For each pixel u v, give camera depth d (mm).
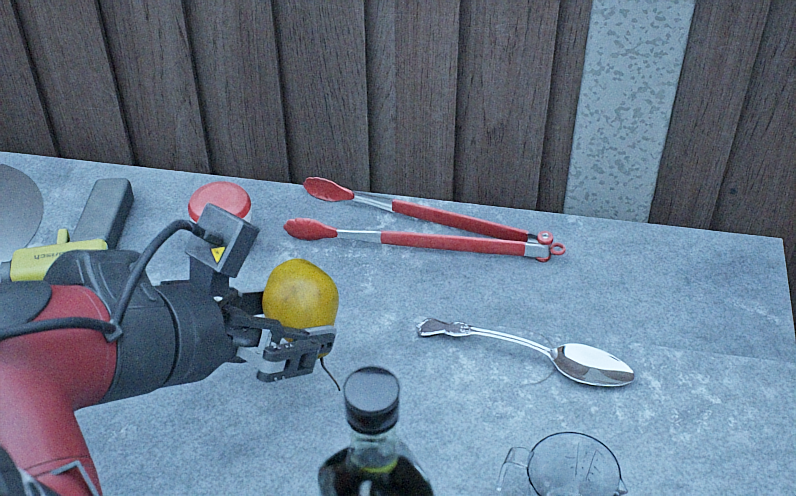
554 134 1170
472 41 1104
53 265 734
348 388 569
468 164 1220
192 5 1134
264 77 1174
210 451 886
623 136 1142
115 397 713
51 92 1254
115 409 918
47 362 640
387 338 974
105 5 1153
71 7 1154
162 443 892
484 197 1248
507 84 1128
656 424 904
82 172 1146
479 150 1201
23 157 1165
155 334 718
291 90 1190
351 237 1053
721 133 1121
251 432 899
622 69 1084
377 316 994
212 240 759
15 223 1086
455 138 1199
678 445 888
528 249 1035
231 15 1128
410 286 1022
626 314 994
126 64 1204
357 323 988
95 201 1065
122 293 685
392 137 1210
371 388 569
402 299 1009
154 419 910
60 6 1158
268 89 1184
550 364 951
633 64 1078
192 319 752
